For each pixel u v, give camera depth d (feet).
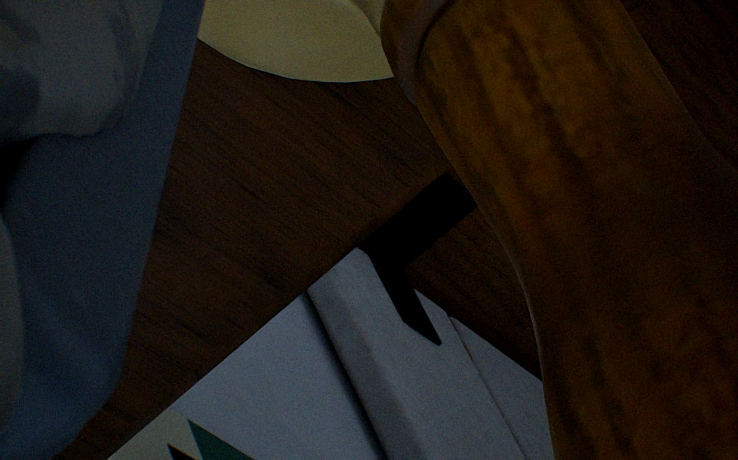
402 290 2.491
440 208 2.514
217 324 0.896
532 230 0.442
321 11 0.552
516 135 0.454
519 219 0.448
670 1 2.435
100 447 0.921
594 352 0.401
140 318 0.879
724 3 2.466
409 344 2.384
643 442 0.380
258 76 0.816
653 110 0.450
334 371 2.261
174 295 0.877
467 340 2.609
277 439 1.980
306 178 0.859
